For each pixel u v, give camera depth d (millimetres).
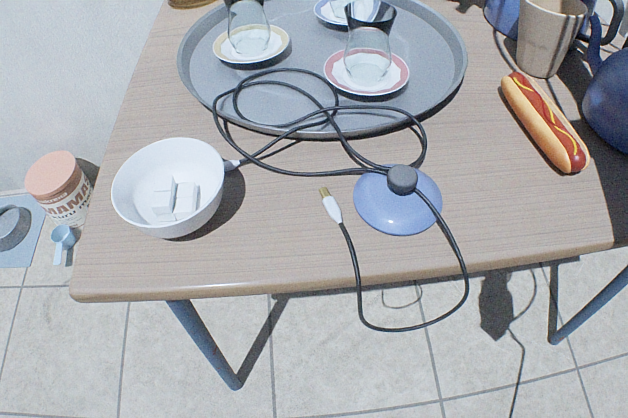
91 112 935
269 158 394
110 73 855
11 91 842
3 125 919
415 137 407
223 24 554
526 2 407
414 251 327
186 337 847
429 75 465
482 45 516
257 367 807
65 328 853
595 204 349
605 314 830
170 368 804
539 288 887
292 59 489
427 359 805
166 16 591
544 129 373
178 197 343
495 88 457
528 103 394
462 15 570
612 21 423
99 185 380
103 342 836
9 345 819
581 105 440
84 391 764
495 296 882
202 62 494
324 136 397
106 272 321
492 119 423
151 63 508
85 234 345
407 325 853
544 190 361
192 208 338
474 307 870
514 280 904
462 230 338
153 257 330
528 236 331
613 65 361
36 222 1040
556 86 463
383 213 334
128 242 339
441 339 829
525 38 440
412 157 390
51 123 942
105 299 315
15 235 984
